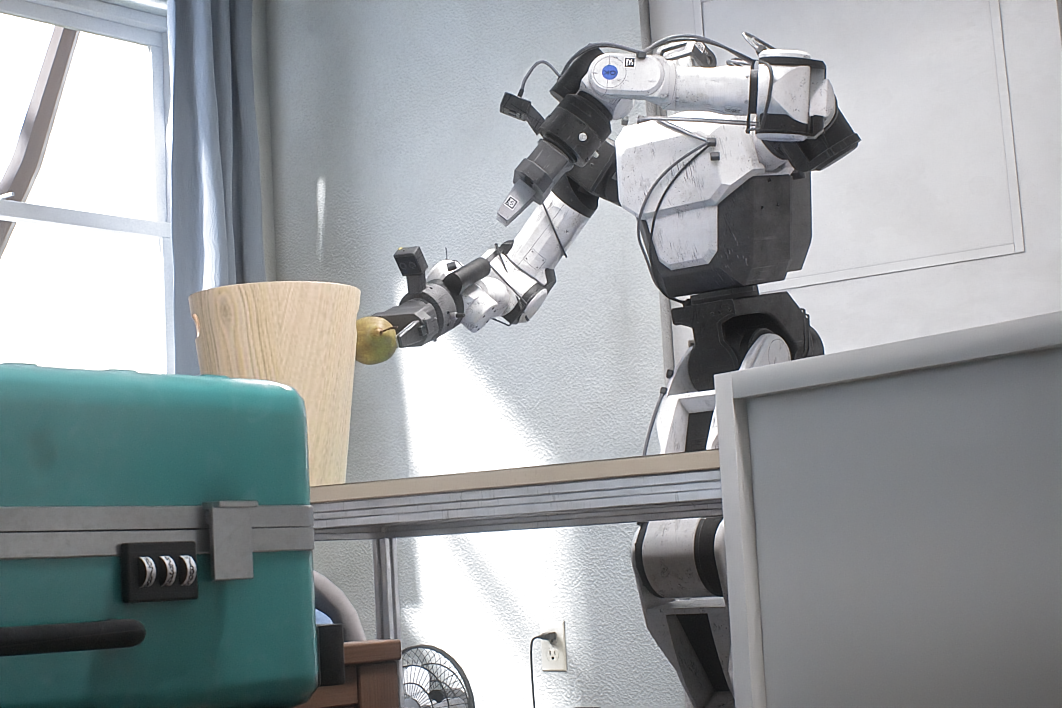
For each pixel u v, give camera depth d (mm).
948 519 1525
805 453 1681
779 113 2696
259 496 1204
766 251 3070
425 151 4591
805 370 1658
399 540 4559
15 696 1037
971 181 3675
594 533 4178
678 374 3134
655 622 3000
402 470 4569
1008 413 1472
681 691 3996
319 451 2614
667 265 3106
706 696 3035
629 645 4094
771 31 4006
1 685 1031
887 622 1583
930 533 1542
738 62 2797
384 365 4631
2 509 1046
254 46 4952
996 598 1476
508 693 4305
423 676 4180
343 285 2650
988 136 3657
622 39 4219
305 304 2606
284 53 4945
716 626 2919
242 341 2601
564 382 4262
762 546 1728
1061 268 3538
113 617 1099
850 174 3857
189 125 4628
